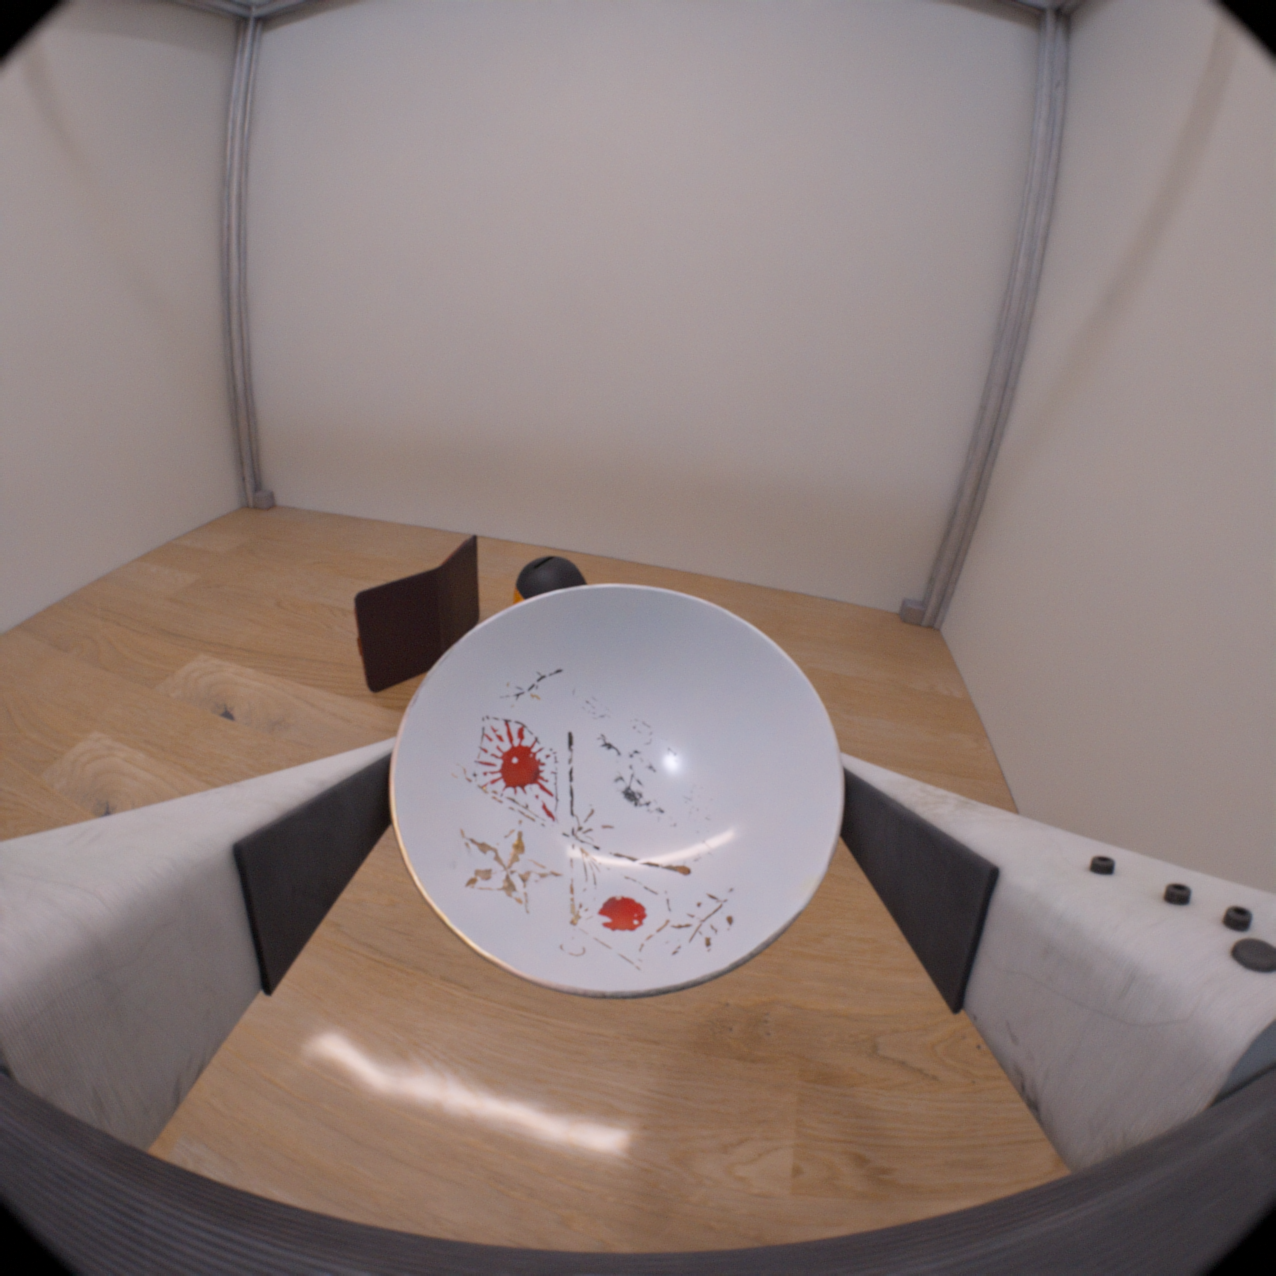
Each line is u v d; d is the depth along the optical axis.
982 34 0.454
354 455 0.904
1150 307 0.357
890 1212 0.215
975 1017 0.052
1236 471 0.268
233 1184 0.187
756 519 0.826
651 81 0.575
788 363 0.718
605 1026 0.310
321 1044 0.270
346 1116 0.238
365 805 0.083
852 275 0.649
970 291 0.622
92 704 0.469
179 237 0.652
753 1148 0.250
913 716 0.618
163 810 0.053
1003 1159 0.232
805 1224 0.213
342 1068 0.261
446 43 0.576
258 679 0.548
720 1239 0.207
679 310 0.714
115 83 0.416
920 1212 0.213
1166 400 0.344
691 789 0.110
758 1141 0.254
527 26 0.554
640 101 0.590
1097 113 0.389
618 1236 0.206
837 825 0.090
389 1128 0.238
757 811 0.102
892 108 0.535
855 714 0.612
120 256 0.567
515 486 0.876
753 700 0.112
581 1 0.529
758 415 0.758
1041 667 0.507
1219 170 0.238
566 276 0.718
